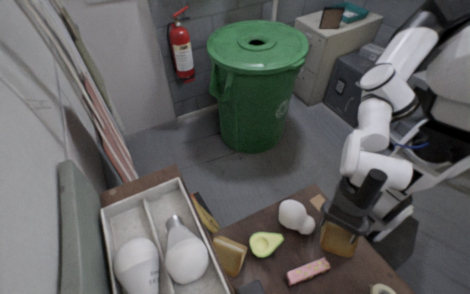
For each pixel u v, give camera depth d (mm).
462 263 1631
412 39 716
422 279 1561
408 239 1526
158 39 1895
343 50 2244
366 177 526
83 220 342
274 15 2180
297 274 705
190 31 1963
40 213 300
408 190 1023
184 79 2027
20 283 241
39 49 593
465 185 1958
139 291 321
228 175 2060
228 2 1949
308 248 781
